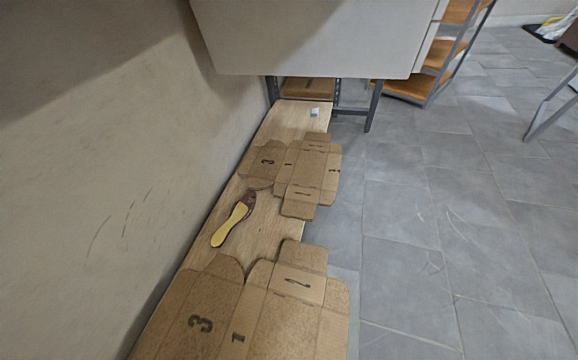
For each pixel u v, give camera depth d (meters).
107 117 0.413
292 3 0.434
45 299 0.362
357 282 0.692
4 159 0.294
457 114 1.222
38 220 0.338
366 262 0.730
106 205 0.436
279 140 0.927
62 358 0.400
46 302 0.364
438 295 0.647
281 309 0.501
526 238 0.734
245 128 1.001
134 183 0.490
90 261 0.423
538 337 0.563
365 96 1.445
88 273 0.422
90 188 0.403
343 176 0.995
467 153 1.018
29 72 0.304
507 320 0.593
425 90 1.305
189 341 0.477
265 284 0.541
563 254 0.690
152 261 0.576
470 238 0.752
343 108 1.103
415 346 0.576
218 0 0.465
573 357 0.533
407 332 0.596
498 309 0.611
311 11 0.437
